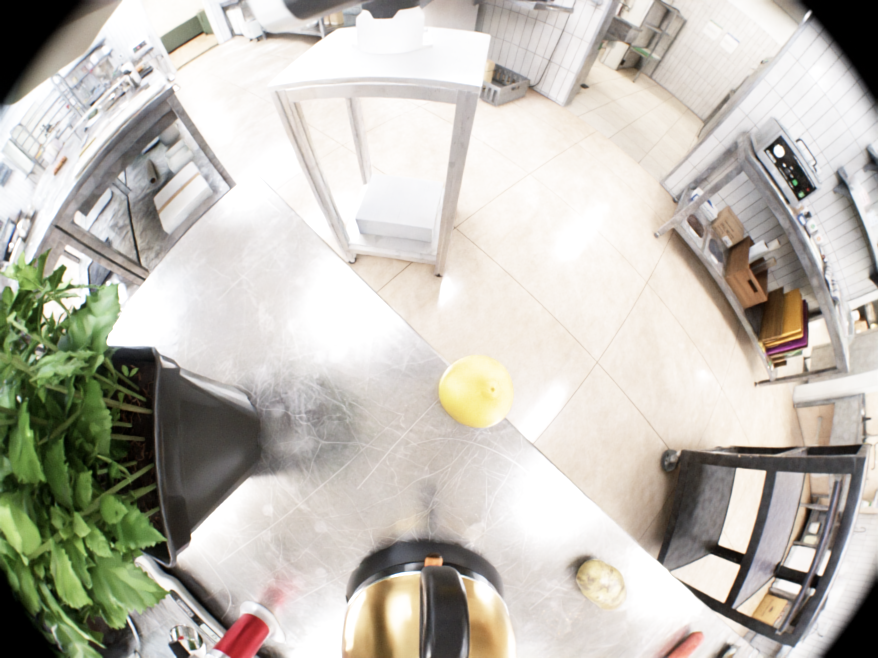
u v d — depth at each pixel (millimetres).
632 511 1016
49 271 373
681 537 808
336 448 232
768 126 435
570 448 1071
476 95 376
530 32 1160
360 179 1282
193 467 121
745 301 1066
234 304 252
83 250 479
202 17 1691
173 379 112
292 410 235
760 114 492
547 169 1392
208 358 237
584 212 1341
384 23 303
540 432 1078
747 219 1054
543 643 189
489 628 120
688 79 1775
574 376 1138
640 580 211
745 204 1003
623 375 1156
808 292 815
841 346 434
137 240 927
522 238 1263
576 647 186
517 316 1176
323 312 257
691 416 1138
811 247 491
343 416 238
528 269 1229
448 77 354
